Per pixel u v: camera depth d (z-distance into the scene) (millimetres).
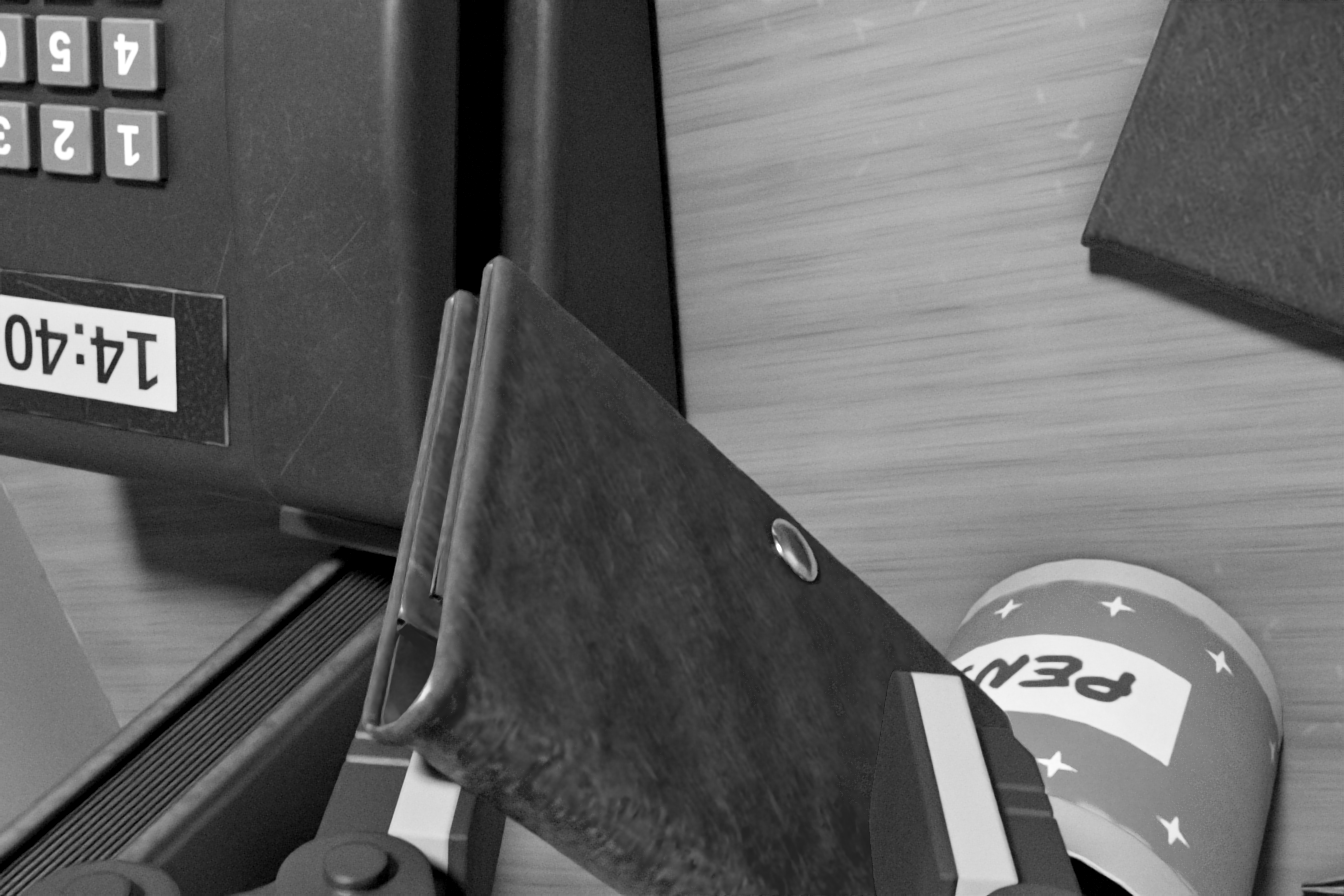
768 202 367
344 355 314
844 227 362
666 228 382
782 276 374
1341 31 290
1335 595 352
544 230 331
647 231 368
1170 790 309
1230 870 311
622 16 342
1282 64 297
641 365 375
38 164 384
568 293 338
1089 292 344
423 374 312
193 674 375
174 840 346
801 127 355
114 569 532
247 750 366
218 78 357
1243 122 305
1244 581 360
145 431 385
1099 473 363
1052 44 324
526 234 331
